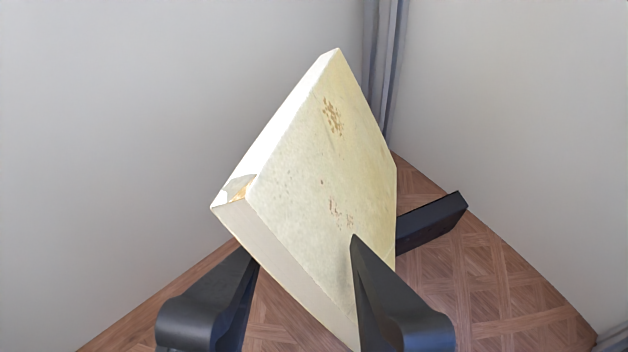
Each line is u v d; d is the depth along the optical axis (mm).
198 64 229
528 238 340
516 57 232
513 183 323
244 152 339
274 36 263
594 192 216
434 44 310
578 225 253
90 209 229
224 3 207
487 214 393
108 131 204
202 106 260
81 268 253
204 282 103
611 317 218
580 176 228
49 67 135
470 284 356
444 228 380
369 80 391
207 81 247
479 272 364
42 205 184
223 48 236
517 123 275
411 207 439
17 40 101
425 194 451
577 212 248
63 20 124
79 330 294
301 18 269
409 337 79
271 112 328
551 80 210
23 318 201
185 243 362
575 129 211
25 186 162
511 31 219
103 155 212
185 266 391
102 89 180
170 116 242
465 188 407
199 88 246
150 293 369
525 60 224
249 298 124
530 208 315
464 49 280
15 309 187
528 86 238
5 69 103
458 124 354
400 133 463
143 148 240
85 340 313
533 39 203
